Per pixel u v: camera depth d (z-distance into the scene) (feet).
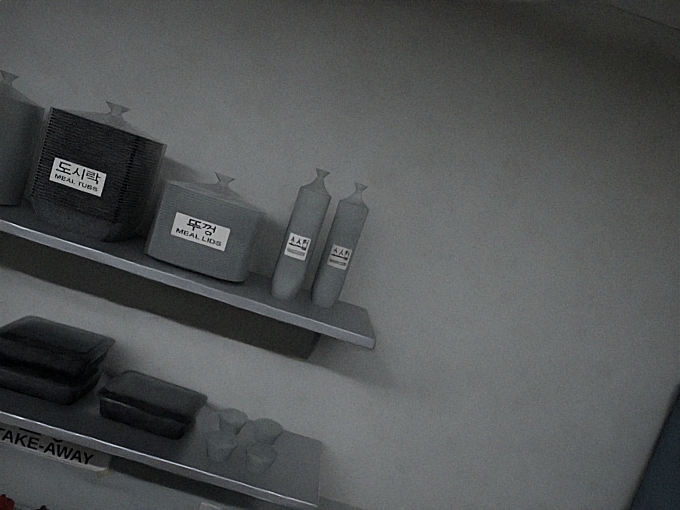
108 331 3.665
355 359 3.719
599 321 3.711
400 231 3.604
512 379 3.757
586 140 3.543
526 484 3.866
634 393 3.786
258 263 3.618
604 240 3.635
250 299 2.813
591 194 3.591
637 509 3.758
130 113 3.473
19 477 3.797
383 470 3.833
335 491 3.849
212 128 3.494
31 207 3.288
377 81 3.471
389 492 3.857
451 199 3.581
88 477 3.805
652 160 3.567
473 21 3.430
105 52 3.420
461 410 3.782
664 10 3.384
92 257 2.761
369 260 3.627
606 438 3.828
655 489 3.656
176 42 3.419
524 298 3.680
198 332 3.676
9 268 3.596
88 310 3.643
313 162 3.534
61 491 3.816
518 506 3.888
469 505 3.881
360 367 3.727
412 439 3.805
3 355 3.039
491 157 3.548
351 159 3.535
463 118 3.511
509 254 3.637
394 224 3.597
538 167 3.561
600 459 3.849
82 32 3.402
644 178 3.582
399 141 3.525
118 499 3.831
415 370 3.736
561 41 3.455
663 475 3.626
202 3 3.390
